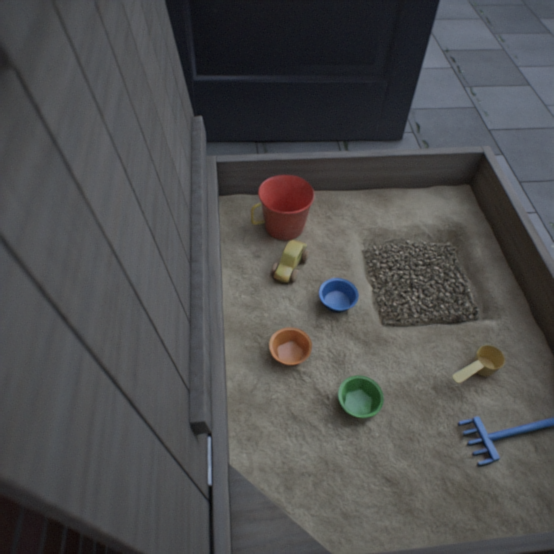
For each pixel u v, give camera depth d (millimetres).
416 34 1532
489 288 1264
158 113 804
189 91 1625
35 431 306
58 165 391
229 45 1519
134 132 637
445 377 1093
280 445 988
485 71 2182
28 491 291
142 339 553
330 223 1371
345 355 1119
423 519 916
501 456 994
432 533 906
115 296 483
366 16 1481
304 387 1071
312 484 946
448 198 1448
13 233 310
